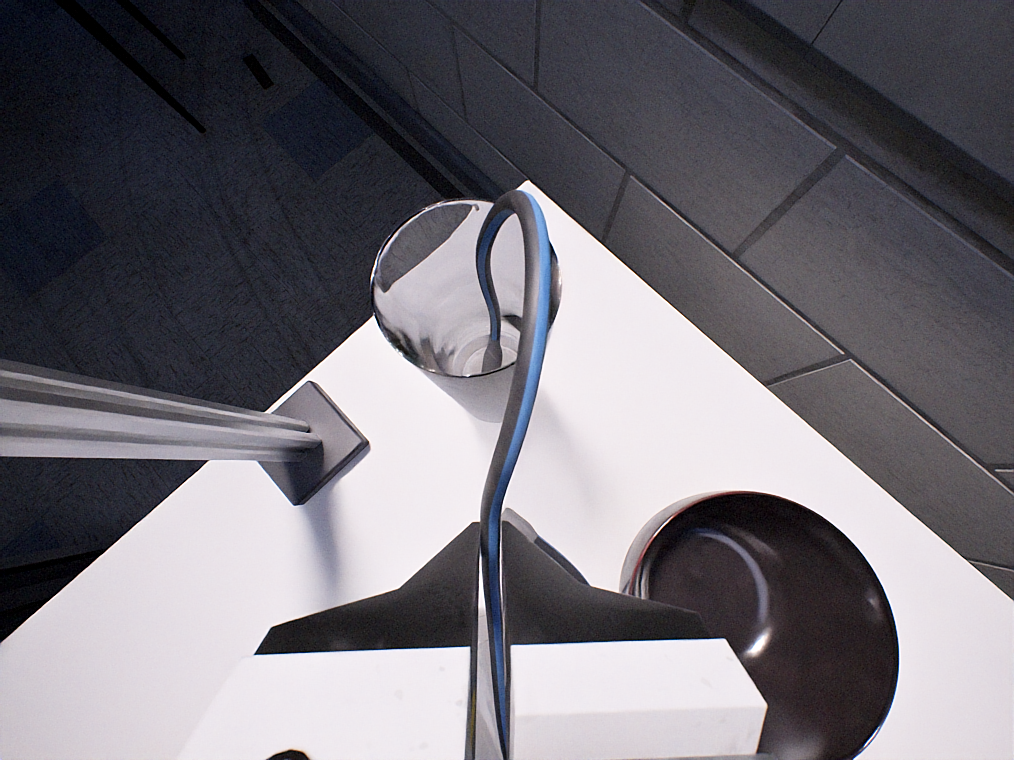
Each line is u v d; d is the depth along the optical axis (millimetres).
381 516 266
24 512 1145
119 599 261
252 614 257
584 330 287
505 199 115
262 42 1445
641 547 195
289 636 73
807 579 220
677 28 418
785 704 203
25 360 1234
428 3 693
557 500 265
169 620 258
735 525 238
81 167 1364
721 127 454
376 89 1051
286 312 1240
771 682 214
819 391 639
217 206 1320
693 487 264
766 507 210
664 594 238
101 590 262
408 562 260
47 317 1260
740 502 214
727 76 412
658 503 263
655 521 204
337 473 273
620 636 73
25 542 1128
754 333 657
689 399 275
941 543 253
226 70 1425
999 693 237
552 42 548
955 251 373
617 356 283
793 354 624
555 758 61
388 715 58
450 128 952
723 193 513
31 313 1264
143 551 266
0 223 1330
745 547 240
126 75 1433
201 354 1221
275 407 283
